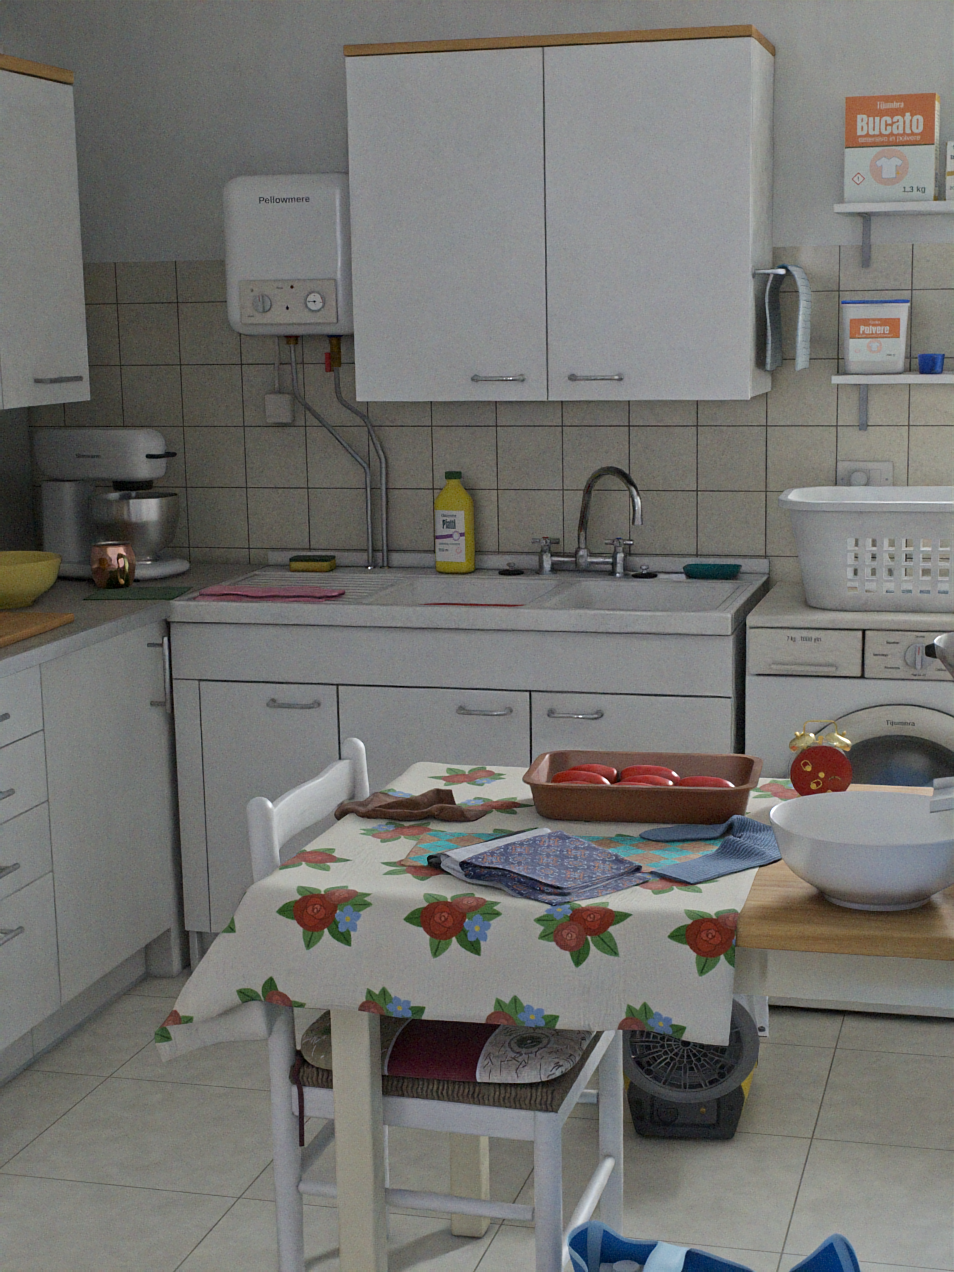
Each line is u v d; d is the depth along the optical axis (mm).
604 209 3970
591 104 3937
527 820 2704
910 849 2201
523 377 4070
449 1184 3233
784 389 4295
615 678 3913
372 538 4568
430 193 4052
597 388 4043
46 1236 3072
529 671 3954
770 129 4146
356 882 2420
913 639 3777
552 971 2301
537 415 4442
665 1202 3155
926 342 4202
